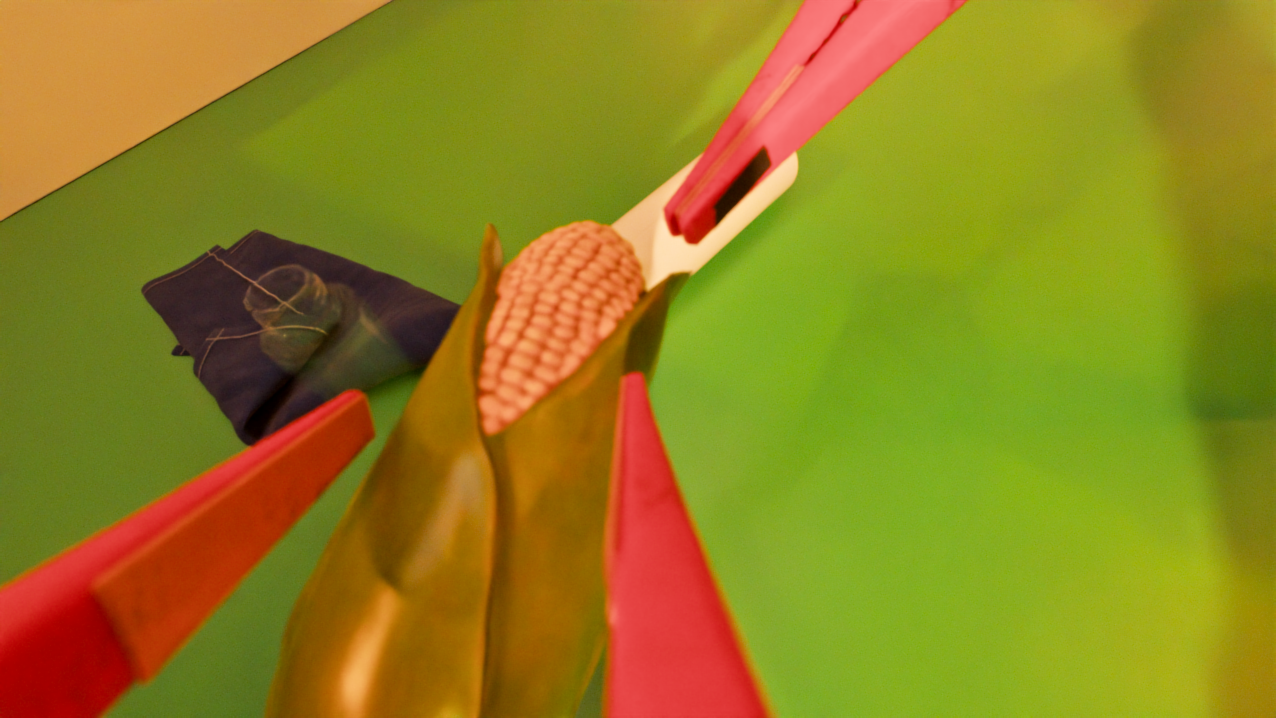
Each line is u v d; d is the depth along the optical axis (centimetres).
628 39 52.4
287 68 59.5
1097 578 20.3
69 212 47.1
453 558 8.6
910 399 25.7
